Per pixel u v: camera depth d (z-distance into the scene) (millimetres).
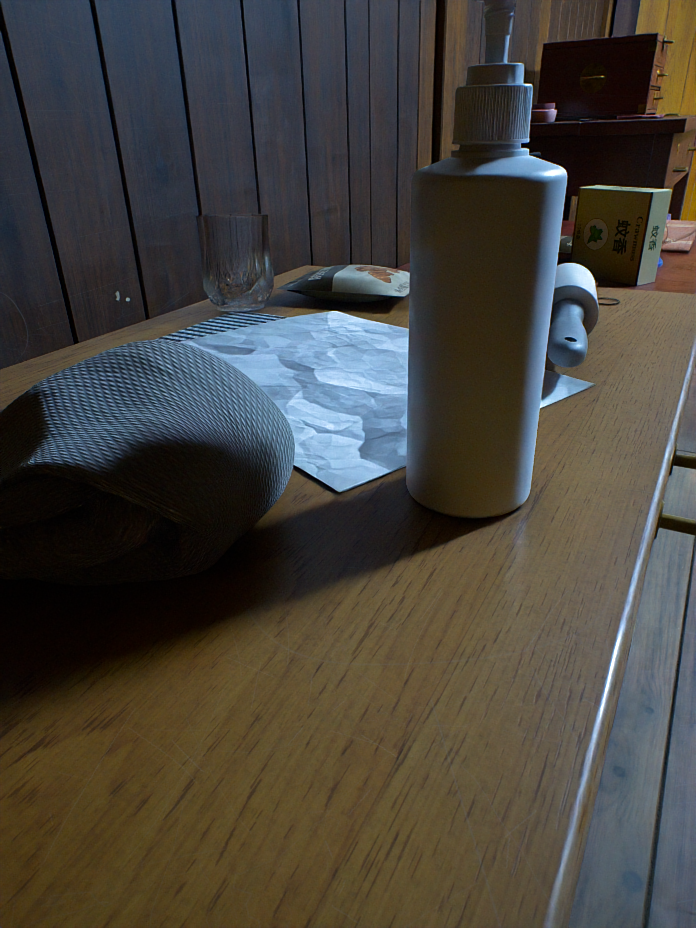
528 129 274
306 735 219
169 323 687
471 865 180
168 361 325
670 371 518
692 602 1220
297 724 223
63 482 270
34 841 190
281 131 1093
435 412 312
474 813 193
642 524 326
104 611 278
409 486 349
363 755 212
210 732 221
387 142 1423
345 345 588
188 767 210
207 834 190
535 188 263
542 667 243
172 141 889
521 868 179
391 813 194
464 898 173
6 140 693
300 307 733
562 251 1216
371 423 441
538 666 244
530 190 262
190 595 286
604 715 224
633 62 1927
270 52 1031
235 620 271
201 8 891
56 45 722
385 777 204
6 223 709
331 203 1271
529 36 2112
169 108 874
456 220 270
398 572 297
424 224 282
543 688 234
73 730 224
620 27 3708
